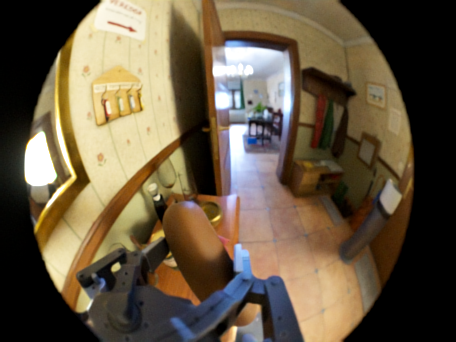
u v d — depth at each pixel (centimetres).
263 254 92.2
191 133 92.2
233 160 261.9
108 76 14.3
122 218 27.1
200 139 123.2
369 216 31.4
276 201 148.7
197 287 7.1
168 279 23.5
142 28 16.3
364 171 67.6
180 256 8.2
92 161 16.5
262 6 41.3
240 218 133.7
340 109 93.7
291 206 136.3
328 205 118.6
